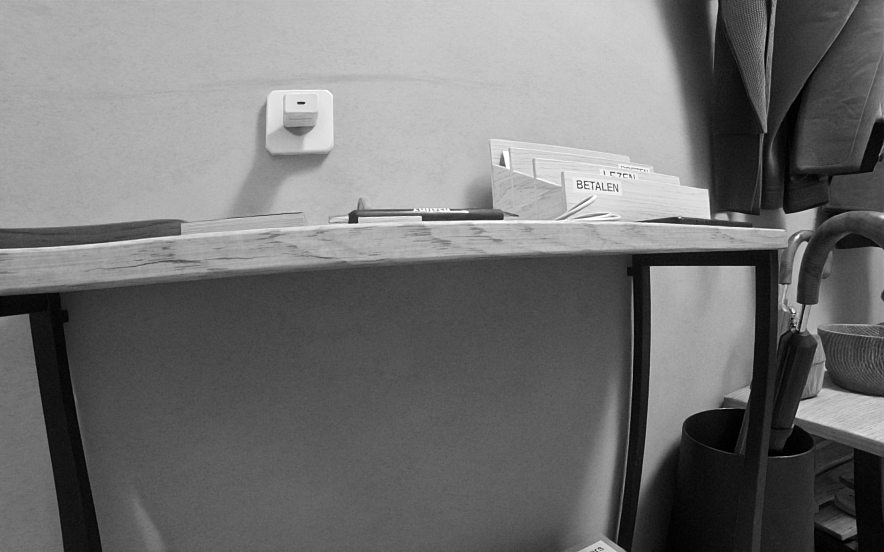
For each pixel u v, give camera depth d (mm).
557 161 439
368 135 498
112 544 408
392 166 510
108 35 383
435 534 554
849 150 606
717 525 537
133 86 396
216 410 451
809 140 643
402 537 538
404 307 524
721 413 697
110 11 382
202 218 437
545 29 578
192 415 441
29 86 363
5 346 366
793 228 861
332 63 476
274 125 447
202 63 421
